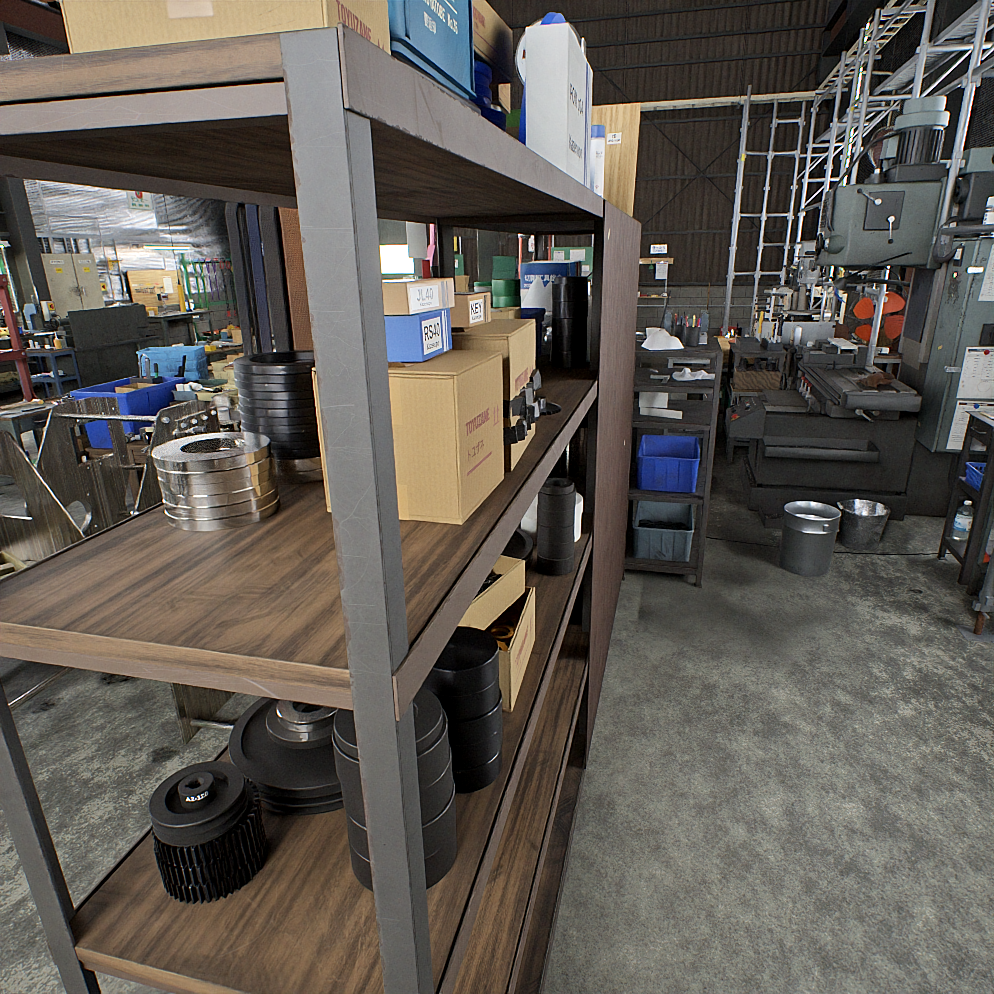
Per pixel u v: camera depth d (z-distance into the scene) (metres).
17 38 10.046
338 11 0.694
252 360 1.138
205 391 6.260
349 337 0.494
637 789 2.467
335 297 0.486
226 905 0.925
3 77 0.492
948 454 4.737
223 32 0.689
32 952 1.919
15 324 7.989
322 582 0.767
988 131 6.298
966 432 3.990
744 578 4.044
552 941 1.870
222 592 0.748
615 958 1.877
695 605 3.745
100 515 3.823
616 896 2.057
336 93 0.439
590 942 1.921
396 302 0.889
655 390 3.631
